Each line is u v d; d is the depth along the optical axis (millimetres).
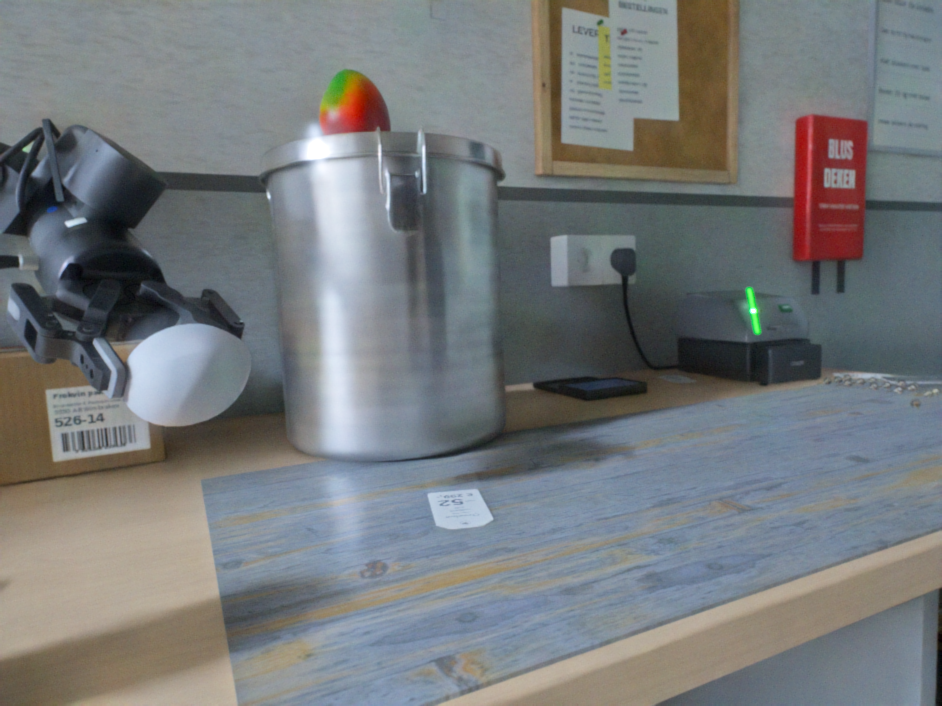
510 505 460
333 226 559
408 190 546
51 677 278
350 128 575
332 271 564
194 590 353
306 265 576
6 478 566
